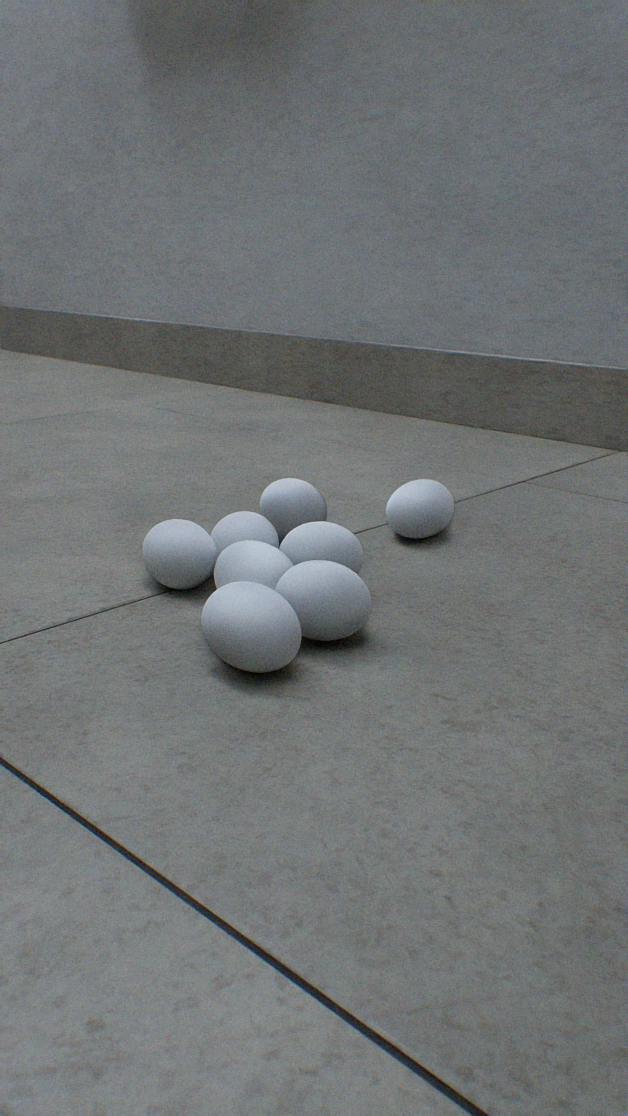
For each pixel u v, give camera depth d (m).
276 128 1.266
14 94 1.677
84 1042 0.253
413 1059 0.251
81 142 1.572
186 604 0.564
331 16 1.162
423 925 0.299
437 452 0.999
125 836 0.342
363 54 1.142
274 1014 0.263
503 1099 0.238
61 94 1.581
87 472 0.888
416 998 0.270
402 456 0.977
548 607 0.568
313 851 0.335
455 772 0.387
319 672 0.476
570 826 0.352
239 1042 0.254
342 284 1.246
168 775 0.381
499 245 1.072
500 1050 0.253
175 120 1.400
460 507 0.787
